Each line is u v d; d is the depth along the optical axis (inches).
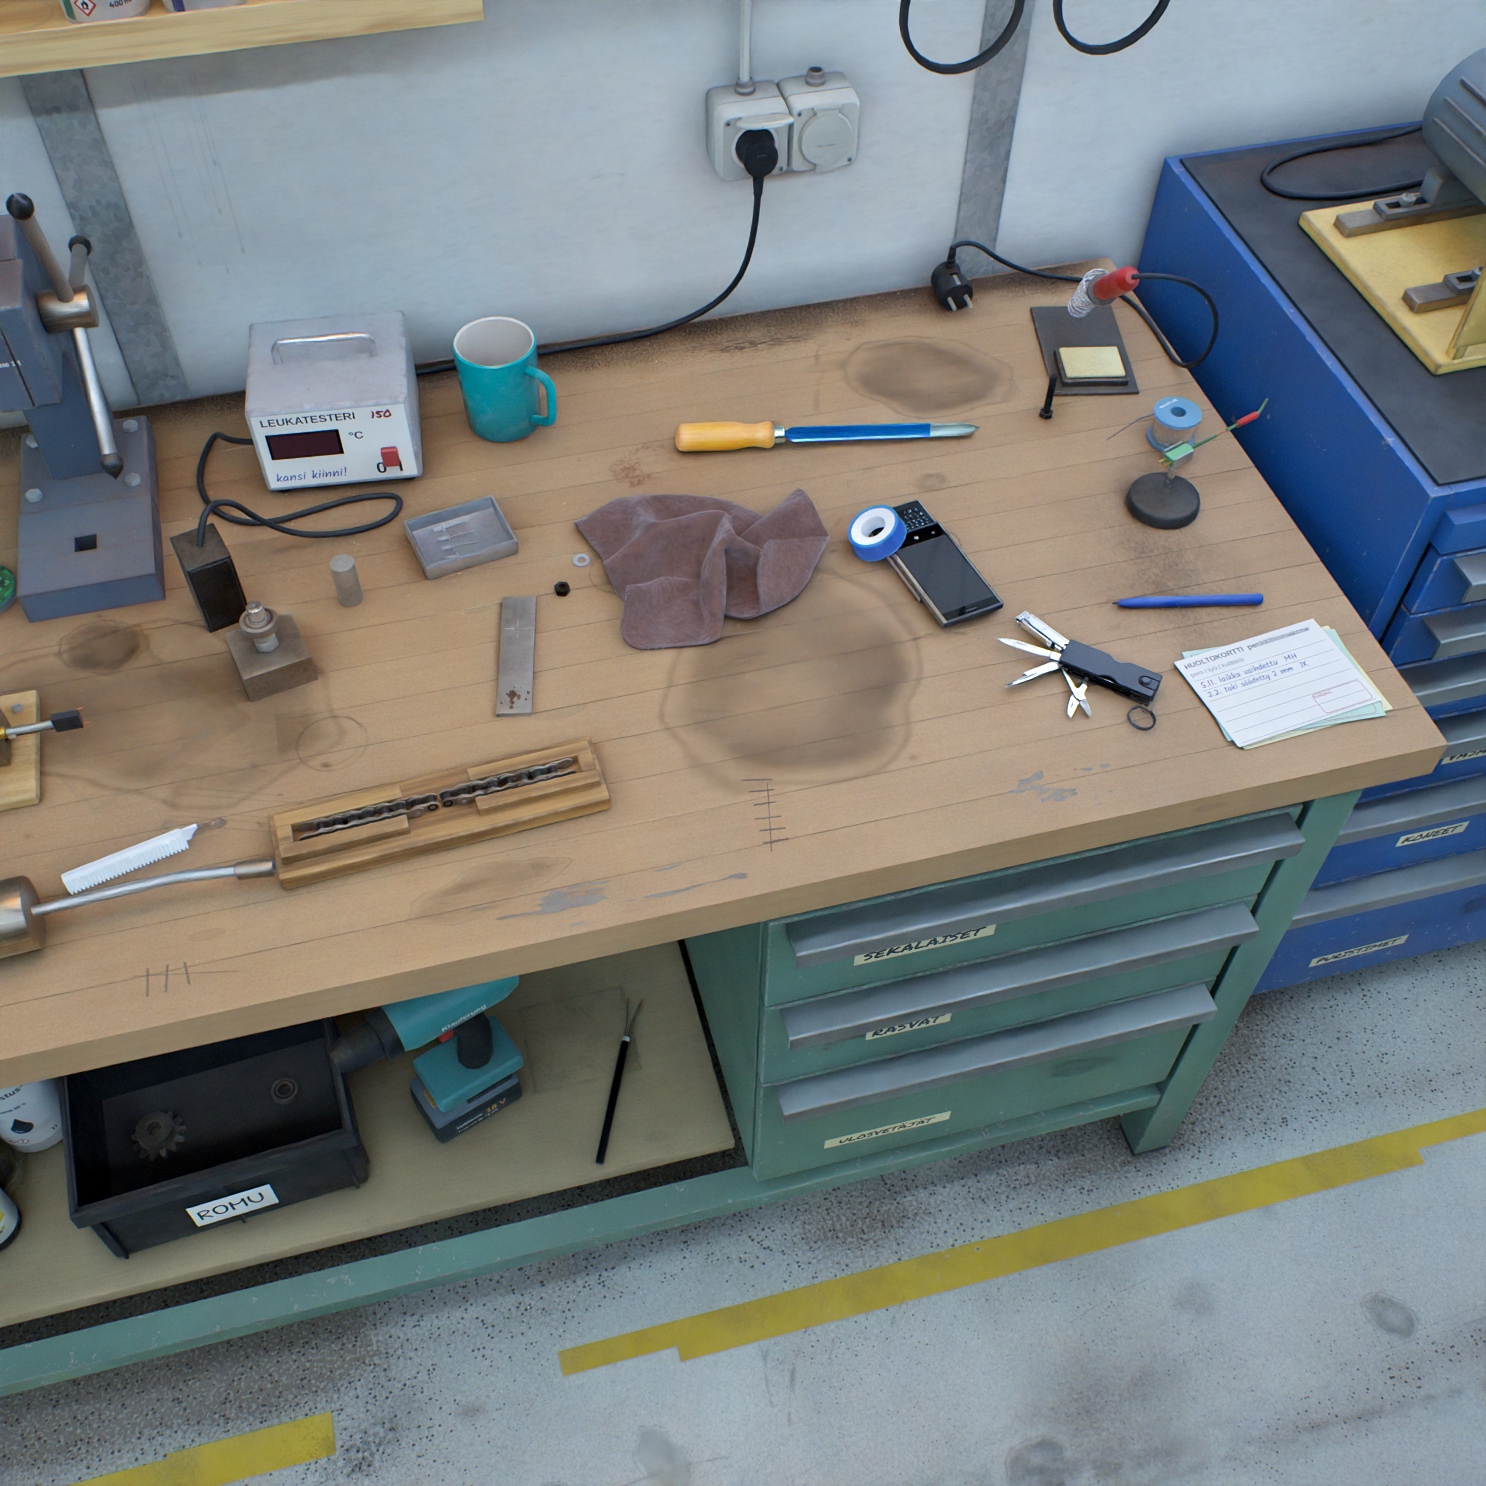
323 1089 73.43
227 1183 66.02
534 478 60.15
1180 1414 72.56
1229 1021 69.46
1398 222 61.49
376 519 58.67
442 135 57.64
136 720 52.57
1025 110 63.23
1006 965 58.76
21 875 46.42
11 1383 66.12
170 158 55.68
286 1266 76.40
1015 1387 73.23
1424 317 58.26
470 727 52.54
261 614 51.70
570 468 60.52
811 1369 73.64
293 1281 68.88
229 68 53.78
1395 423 55.36
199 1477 70.43
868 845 49.74
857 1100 62.54
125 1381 72.99
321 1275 69.05
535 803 49.82
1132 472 60.71
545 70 56.74
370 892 48.45
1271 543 58.36
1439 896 77.42
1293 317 59.35
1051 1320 75.17
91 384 50.29
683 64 57.93
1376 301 59.13
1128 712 52.81
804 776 51.41
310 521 58.56
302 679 53.42
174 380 62.54
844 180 63.57
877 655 54.72
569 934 47.59
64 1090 67.47
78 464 57.56
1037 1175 79.68
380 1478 70.51
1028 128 63.92
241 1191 67.46
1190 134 66.21
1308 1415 72.59
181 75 53.54
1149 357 65.10
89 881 48.17
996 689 53.82
